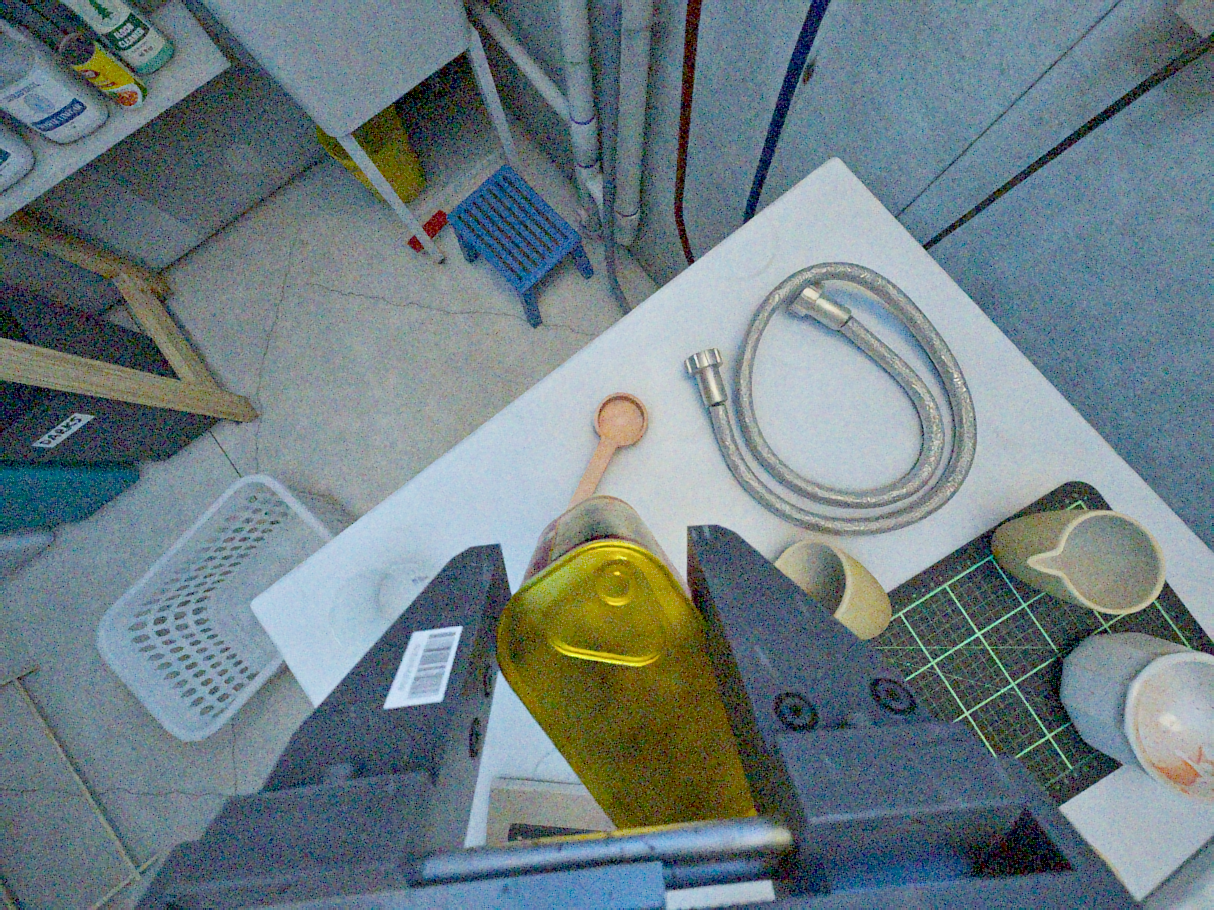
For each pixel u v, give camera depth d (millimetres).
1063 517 338
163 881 71
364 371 1469
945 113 469
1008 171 457
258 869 66
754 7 569
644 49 722
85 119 979
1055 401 419
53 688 1385
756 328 396
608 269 1270
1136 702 326
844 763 73
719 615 111
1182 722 364
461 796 92
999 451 415
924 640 396
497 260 1261
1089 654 365
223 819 72
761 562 127
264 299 1506
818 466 418
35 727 1374
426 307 1488
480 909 66
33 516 1286
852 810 67
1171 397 468
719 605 114
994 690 390
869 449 419
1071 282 474
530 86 1289
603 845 75
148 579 1138
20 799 1352
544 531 192
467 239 1275
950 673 393
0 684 1333
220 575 1409
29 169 994
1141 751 323
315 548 1405
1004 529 385
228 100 1260
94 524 1437
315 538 1408
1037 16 372
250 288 1512
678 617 128
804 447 421
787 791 74
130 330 1360
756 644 102
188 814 1334
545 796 382
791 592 116
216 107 1256
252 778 1340
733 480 419
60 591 1417
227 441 1456
